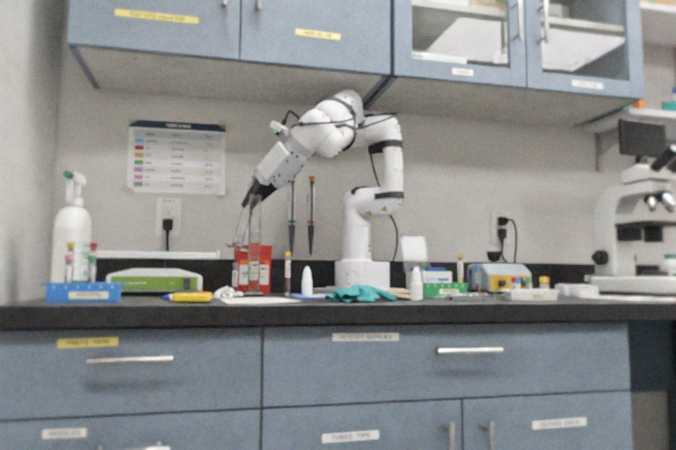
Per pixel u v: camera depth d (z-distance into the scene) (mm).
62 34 1567
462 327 1093
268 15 1383
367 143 1516
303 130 1303
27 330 912
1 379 896
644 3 1763
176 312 945
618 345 1173
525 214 1864
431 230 1778
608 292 1607
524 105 1698
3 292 1163
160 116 1610
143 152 1589
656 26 1893
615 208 1668
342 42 1423
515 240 1729
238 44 1358
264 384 993
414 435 1050
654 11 1787
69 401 917
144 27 1309
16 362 903
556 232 1885
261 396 1010
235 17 1363
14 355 904
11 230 1200
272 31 1382
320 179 1707
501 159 1861
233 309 968
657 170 1529
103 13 1289
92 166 1554
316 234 1688
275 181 1358
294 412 1001
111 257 1282
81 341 929
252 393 987
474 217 1818
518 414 1105
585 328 1158
